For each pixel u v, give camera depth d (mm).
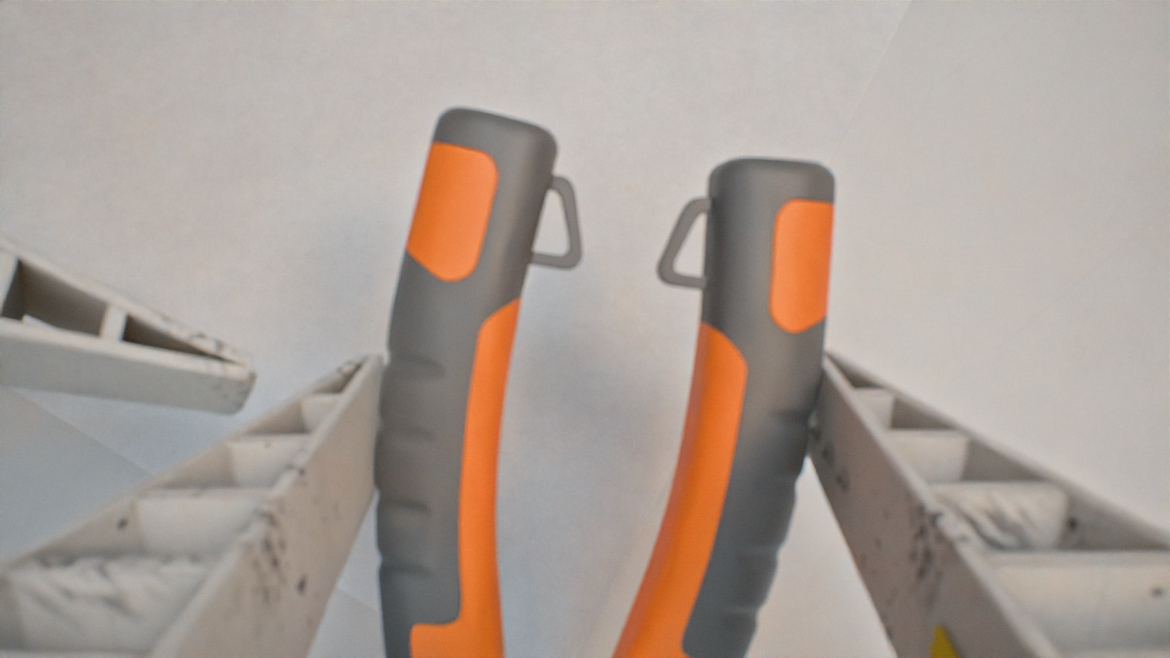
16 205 238
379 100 242
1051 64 232
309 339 219
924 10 241
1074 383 203
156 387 131
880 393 127
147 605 87
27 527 208
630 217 225
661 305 216
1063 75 231
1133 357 204
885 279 215
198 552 102
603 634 191
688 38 242
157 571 86
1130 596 85
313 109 242
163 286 227
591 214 226
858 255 218
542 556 198
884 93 233
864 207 222
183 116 244
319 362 217
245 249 229
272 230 230
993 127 227
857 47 238
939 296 213
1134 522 91
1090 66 231
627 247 222
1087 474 196
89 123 246
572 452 205
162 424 214
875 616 189
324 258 227
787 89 235
